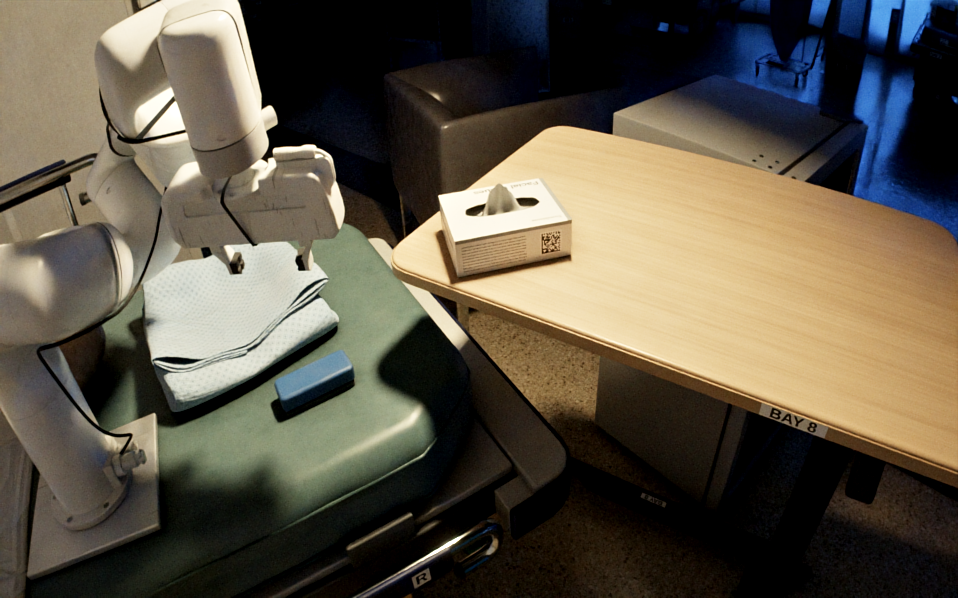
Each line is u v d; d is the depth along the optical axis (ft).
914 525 4.269
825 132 3.670
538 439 2.818
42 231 4.903
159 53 1.421
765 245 2.344
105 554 1.854
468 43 18.737
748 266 2.226
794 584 4.072
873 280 2.106
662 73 15.067
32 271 1.426
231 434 2.339
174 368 2.388
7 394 1.575
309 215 1.812
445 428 2.507
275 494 2.110
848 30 15.921
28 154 4.533
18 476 2.120
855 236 2.378
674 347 1.880
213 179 1.772
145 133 1.704
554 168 3.018
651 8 18.558
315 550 2.261
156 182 5.457
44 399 1.674
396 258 2.408
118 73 1.416
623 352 1.903
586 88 14.036
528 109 5.536
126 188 2.310
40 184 2.868
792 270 2.189
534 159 3.123
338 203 1.863
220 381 2.432
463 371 2.682
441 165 5.429
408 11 15.690
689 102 4.133
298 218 1.819
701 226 2.486
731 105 4.086
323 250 3.485
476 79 7.076
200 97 1.449
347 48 19.790
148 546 1.898
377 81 15.712
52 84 4.427
